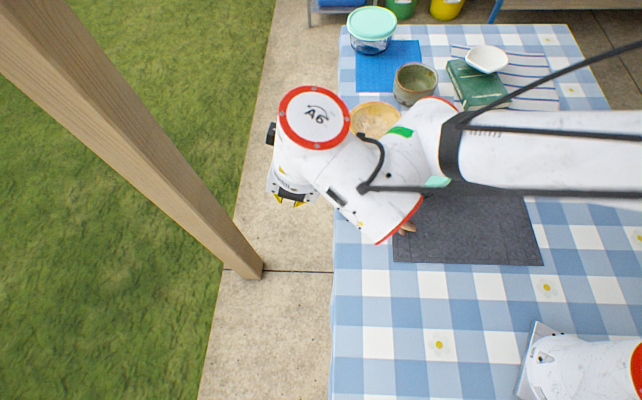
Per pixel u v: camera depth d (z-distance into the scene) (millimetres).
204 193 809
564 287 652
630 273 662
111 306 1418
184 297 1428
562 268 671
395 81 861
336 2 2187
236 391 1222
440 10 2250
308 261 1462
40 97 433
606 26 2219
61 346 1344
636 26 2210
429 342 610
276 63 2128
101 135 505
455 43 1032
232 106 1948
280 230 1541
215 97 2031
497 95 879
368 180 314
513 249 690
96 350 1333
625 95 1902
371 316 635
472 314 632
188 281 1463
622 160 215
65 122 479
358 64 993
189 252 1531
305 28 2303
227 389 1226
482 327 620
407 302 646
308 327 1325
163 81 2117
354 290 661
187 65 2188
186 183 714
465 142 305
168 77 2135
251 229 1548
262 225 1556
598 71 2007
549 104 892
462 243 699
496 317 628
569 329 614
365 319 633
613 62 2042
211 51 2253
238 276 1438
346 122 330
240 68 2158
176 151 667
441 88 936
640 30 2188
